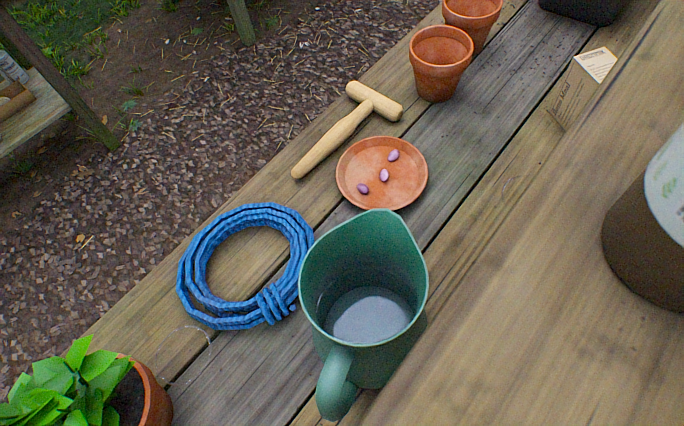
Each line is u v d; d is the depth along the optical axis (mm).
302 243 582
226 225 613
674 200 151
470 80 770
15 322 1506
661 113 244
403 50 826
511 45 810
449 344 187
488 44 820
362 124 734
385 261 459
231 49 2200
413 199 623
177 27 2332
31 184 1829
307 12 2313
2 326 1502
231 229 618
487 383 178
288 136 1856
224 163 1808
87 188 1795
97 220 1706
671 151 153
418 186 642
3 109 1621
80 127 1988
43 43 2348
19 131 1608
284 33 2235
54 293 1554
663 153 161
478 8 785
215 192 1733
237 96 2016
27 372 1411
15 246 1671
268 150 1828
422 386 179
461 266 586
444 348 186
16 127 1621
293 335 554
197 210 1693
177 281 577
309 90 1999
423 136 710
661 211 158
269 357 542
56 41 2348
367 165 674
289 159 706
